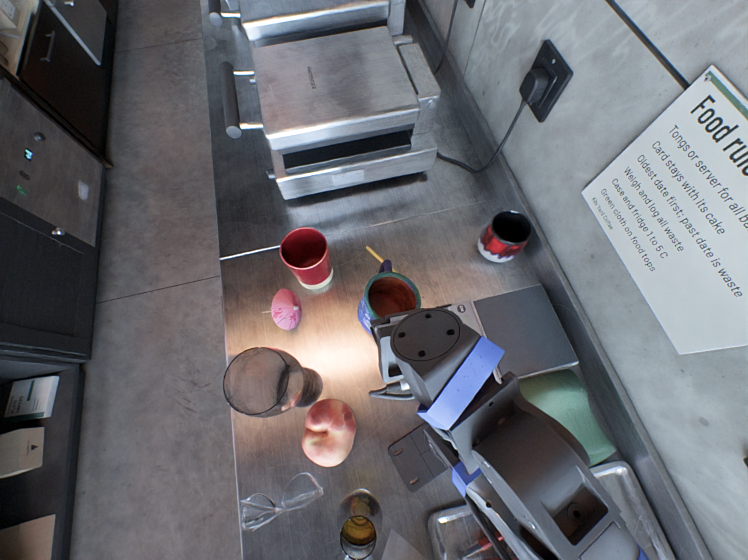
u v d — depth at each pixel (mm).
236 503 1234
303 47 574
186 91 2098
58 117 1542
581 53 414
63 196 1439
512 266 611
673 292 364
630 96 365
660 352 401
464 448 230
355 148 599
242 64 842
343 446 440
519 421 218
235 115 515
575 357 519
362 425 511
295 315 548
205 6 940
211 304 1540
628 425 463
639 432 448
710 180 305
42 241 1271
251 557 450
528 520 196
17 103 1317
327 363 549
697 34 292
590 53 401
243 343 564
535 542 224
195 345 1467
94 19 1986
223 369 1424
